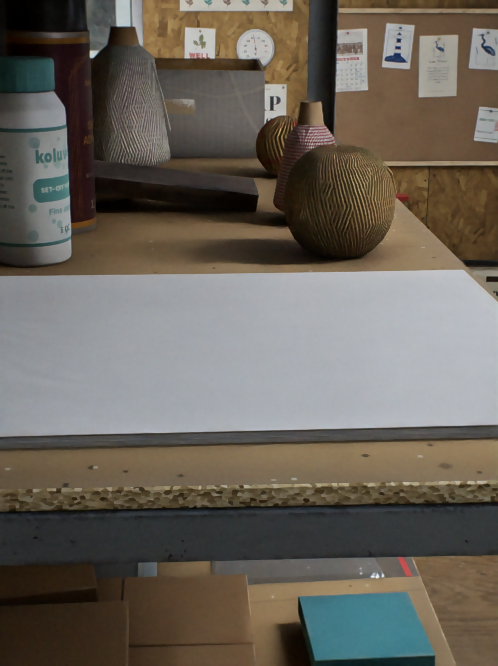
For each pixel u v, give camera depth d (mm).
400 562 993
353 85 4048
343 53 4013
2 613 709
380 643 824
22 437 478
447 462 466
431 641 874
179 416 499
